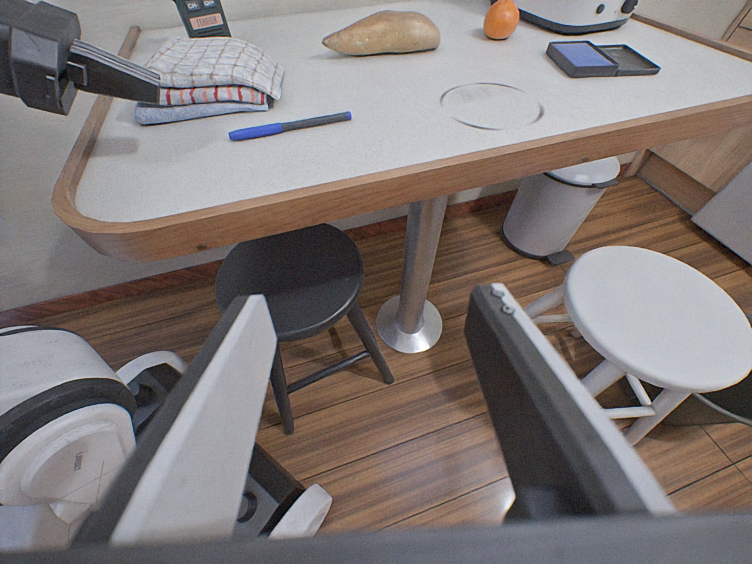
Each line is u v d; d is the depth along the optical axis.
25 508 0.386
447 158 0.324
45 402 0.310
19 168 0.735
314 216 0.313
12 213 0.805
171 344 1.013
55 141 0.717
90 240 0.283
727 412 0.644
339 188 0.298
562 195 0.969
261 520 0.570
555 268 1.173
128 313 1.086
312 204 0.301
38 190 0.783
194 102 0.386
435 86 0.445
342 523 0.732
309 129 0.380
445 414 0.872
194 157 0.348
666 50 0.511
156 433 0.052
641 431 0.755
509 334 0.071
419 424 0.857
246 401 0.076
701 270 1.156
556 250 1.162
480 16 0.637
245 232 0.302
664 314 0.549
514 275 1.156
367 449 0.823
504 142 0.355
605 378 0.555
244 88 0.391
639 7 0.900
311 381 0.746
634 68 0.463
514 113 0.395
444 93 0.430
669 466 0.789
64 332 0.400
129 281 1.083
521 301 1.088
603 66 0.442
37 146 0.713
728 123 0.408
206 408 0.058
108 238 0.272
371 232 1.263
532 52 0.516
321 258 0.639
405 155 0.343
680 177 1.337
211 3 0.468
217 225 0.286
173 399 0.058
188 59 0.395
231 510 0.066
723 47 0.502
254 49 0.447
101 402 0.350
